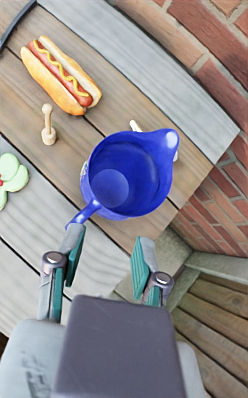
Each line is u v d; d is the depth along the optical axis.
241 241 0.858
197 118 0.433
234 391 0.556
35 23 0.373
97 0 0.408
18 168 0.342
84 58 0.390
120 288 1.222
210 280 1.077
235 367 0.624
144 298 0.147
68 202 0.364
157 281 0.139
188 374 0.073
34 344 0.072
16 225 0.342
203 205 0.866
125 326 0.064
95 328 0.061
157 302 0.124
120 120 0.395
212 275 1.089
